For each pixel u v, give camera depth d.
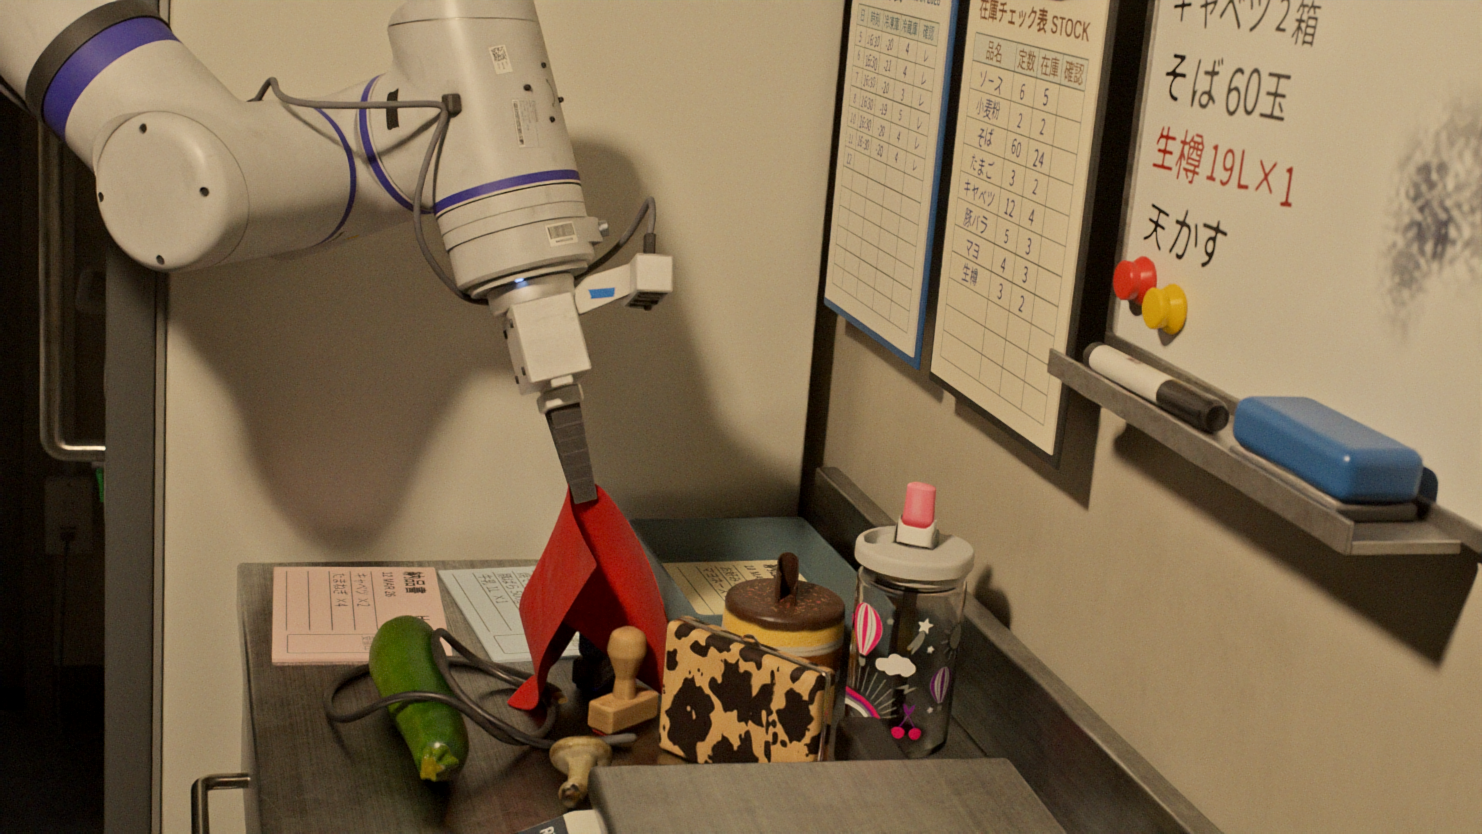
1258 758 1.072
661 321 1.659
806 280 1.685
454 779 1.251
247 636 1.448
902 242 1.488
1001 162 1.313
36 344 3.050
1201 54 1.119
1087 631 1.272
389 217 1.368
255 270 1.556
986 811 1.070
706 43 1.608
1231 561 1.102
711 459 1.704
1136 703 1.207
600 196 1.617
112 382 1.547
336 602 1.520
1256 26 1.063
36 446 3.090
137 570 1.591
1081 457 1.283
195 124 1.213
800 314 1.692
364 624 1.482
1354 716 0.986
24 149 2.973
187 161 1.204
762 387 1.699
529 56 1.317
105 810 1.637
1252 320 1.063
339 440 1.609
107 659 1.604
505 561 1.651
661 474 1.694
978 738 1.368
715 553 1.688
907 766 1.117
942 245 1.516
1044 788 1.265
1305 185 1.015
